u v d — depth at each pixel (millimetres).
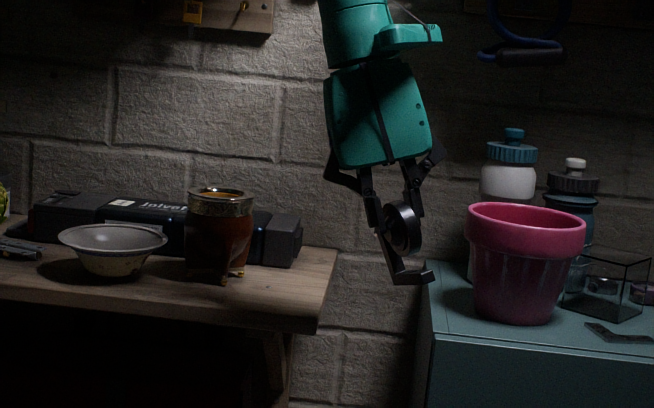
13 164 1361
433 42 898
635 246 1303
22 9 1314
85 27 1311
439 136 1297
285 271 1192
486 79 1275
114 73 1320
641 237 1299
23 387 1155
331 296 1357
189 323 1385
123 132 1336
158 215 1206
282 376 1313
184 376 1164
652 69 1253
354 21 887
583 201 1189
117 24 1306
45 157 1354
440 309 1087
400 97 906
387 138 904
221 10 1273
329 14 900
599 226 1302
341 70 898
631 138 1274
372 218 921
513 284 1032
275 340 1191
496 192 1170
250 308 1024
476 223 1042
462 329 1019
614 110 1268
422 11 1265
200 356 1235
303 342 1375
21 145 1354
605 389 979
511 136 1175
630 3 1220
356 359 1373
